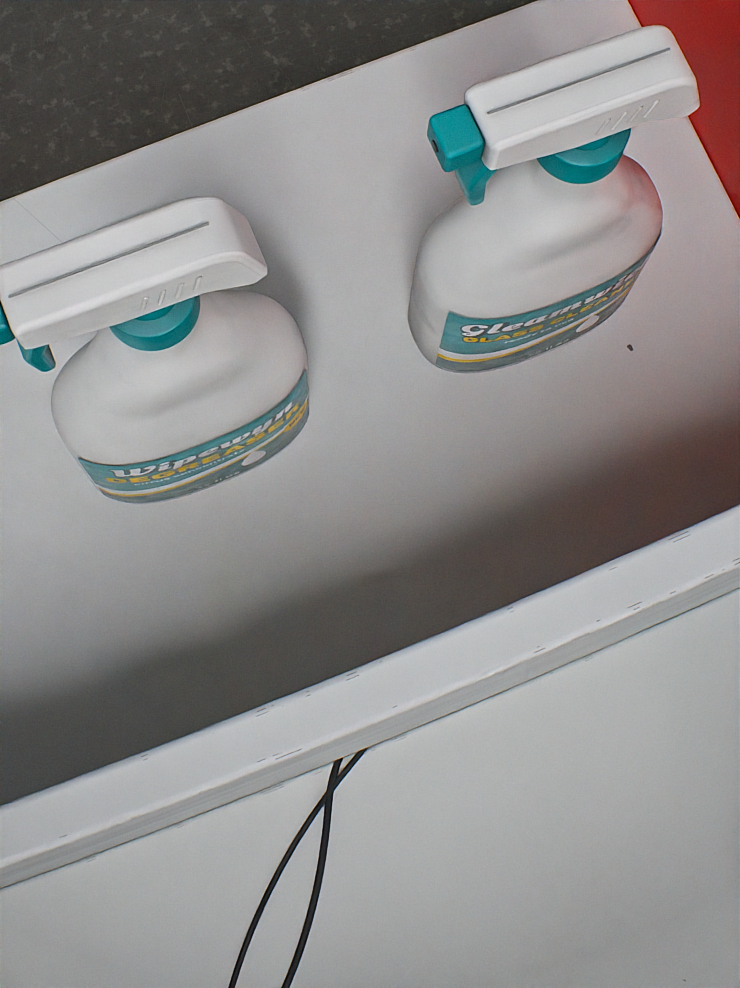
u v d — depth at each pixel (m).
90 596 0.774
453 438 0.796
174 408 0.659
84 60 2.178
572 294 0.711
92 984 0.923
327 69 2.175
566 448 0.795
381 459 0.793
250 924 0.935
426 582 0.776
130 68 2.175
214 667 0.764
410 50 0.854
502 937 0.933
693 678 0.977
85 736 0.755
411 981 0.925
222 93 2.165
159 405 0.648
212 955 0.929
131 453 0.681
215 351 0.636
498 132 0.552
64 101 2.162
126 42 2.186
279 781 0.920
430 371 0.806
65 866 0.944
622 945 0.931
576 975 0.926
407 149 0.839
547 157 0.603
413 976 0.926
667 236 0.826
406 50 0.855
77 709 0.758
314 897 0.935
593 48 0.564
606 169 0.605
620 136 0.598
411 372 0.806
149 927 0.934
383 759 0.963
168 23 2.194
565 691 0.975
